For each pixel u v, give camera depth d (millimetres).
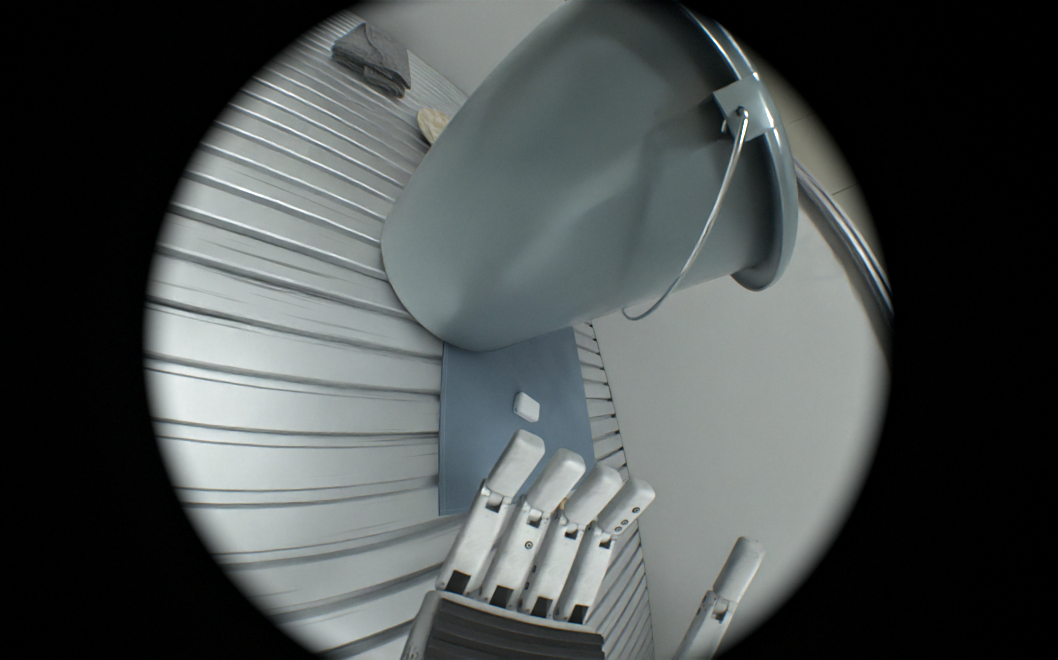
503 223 139
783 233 82
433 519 175
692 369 455
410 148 325
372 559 129
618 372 554
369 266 214
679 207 104
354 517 135
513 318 196
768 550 278
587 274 150
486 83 122
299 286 162
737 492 349
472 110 127
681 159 88
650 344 520
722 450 387
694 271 140
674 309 498
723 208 98
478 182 134
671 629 326
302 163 179
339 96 234
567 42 82
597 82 84
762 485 324
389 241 200
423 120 344
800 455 293
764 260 130
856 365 251
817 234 314
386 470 166
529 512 106
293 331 153
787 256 93
